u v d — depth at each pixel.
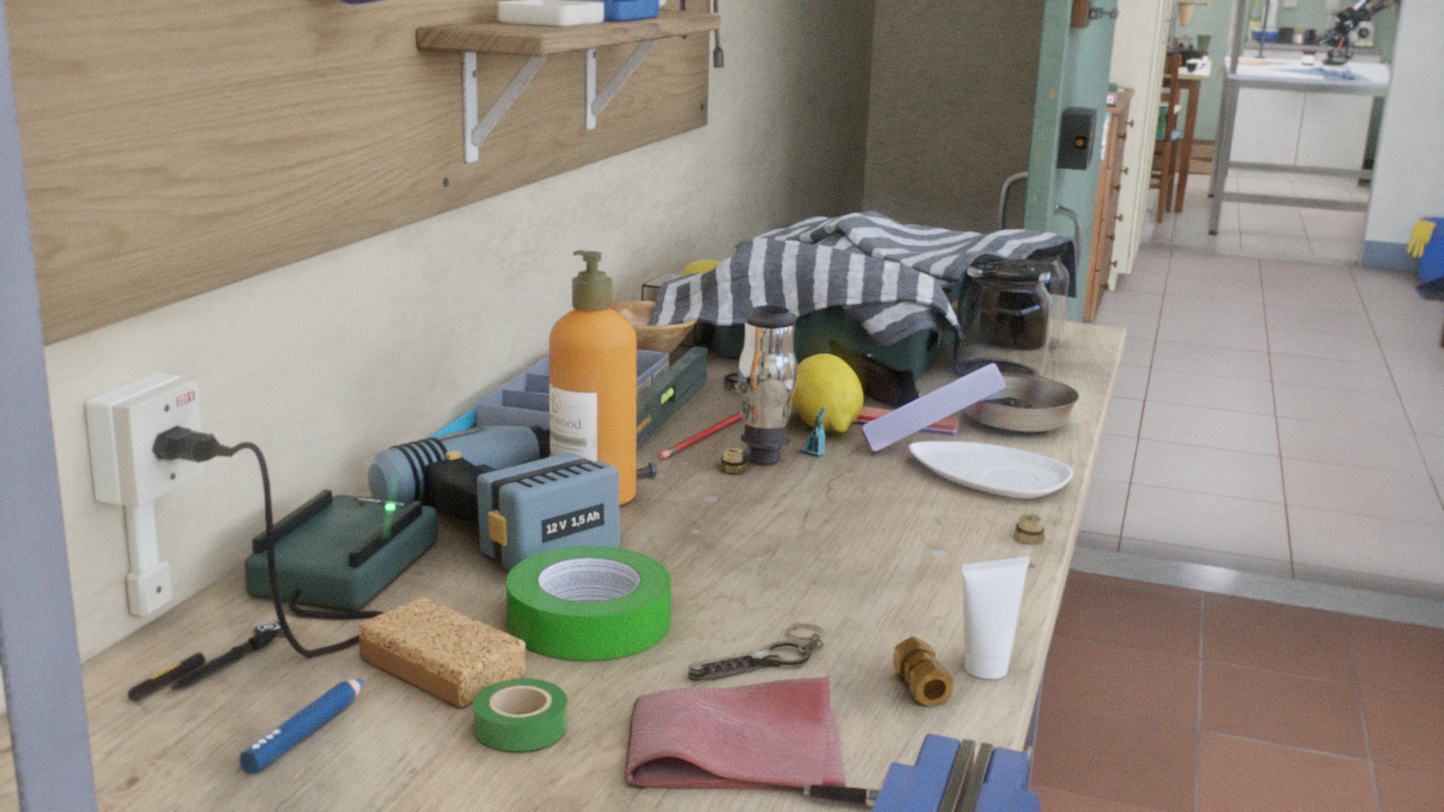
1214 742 2.659
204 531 1.146
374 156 1.284
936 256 1.794
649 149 1.968
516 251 1.617
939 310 1.717
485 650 1.005
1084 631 3.072
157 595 1.076
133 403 0.999
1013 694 1.028
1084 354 1.892
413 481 1.290
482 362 1.571
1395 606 3.240
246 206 1.119
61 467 0.988
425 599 1.078
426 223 1.418
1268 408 4.620
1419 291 6.305
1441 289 6.351
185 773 0.900
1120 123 5.345
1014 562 1.041
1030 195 2.080
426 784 0.897
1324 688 2.869
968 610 1.036
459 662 0.987
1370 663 2.976
